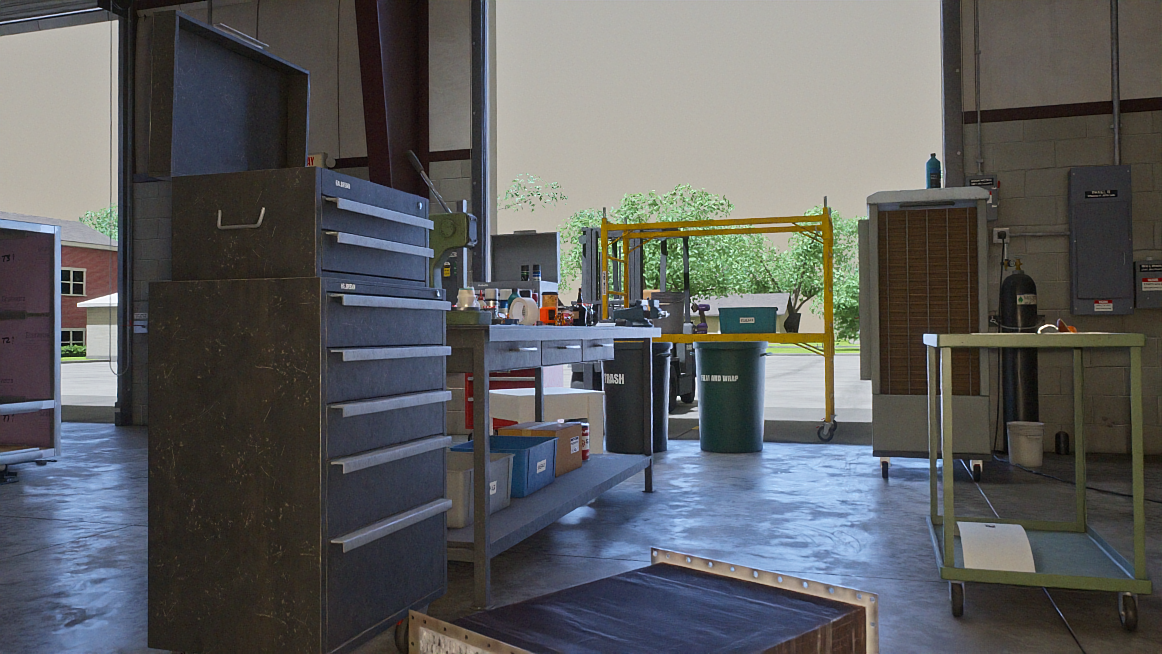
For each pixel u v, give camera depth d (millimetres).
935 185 5540
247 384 2085
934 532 3273
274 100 2678
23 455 5582
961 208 5345
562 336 3559
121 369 9116
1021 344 2735
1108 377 6526
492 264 7548
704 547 3763
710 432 6760
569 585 3211
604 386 6862
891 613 2865
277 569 2052
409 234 2493
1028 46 6869
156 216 9107
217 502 2104
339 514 2089
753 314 7733
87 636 2702
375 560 2235
